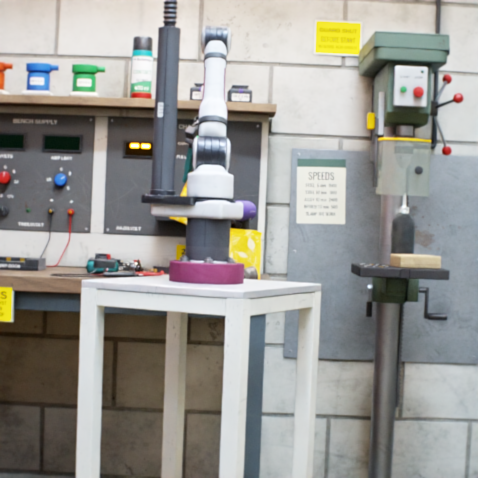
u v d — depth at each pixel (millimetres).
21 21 3981
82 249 3847
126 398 4010
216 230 2871
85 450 2795
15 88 3986
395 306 3805
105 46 3984
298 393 3027
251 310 2682
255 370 3307
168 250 3849
